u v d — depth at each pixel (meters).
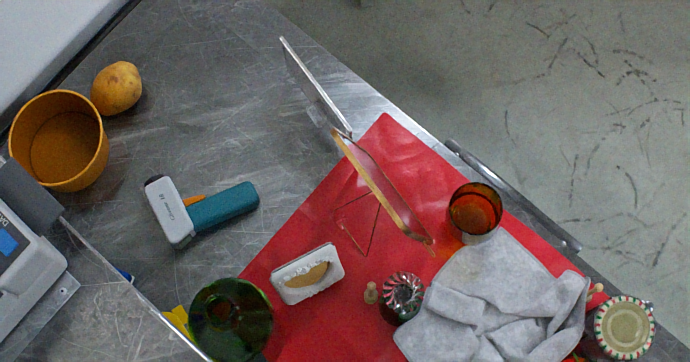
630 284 2.209
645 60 2.376
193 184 1.397
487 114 2.340
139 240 1.373
